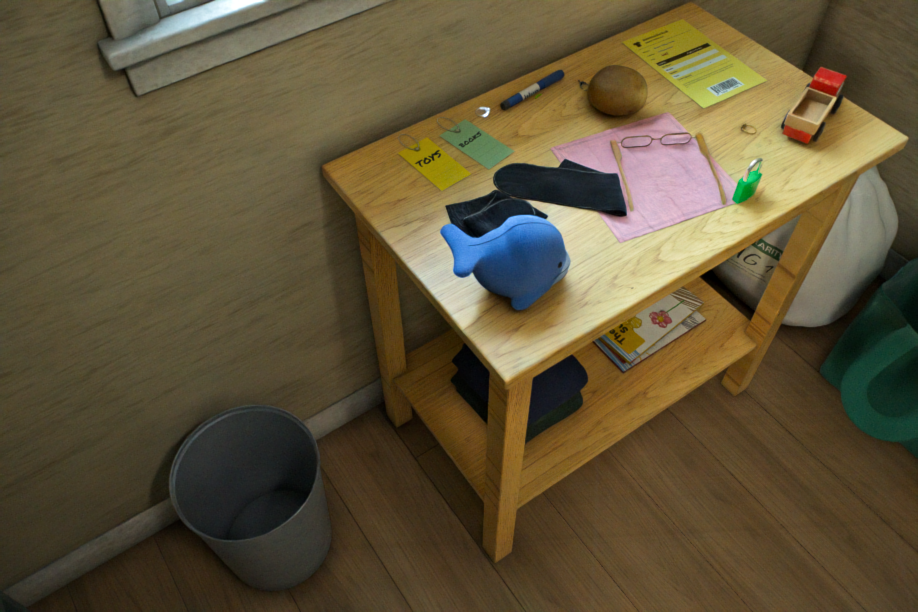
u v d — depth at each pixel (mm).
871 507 1647
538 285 1004
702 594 1542
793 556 1586
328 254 1385
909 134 1795
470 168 1204
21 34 853
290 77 1092
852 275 1720
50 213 1017
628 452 1733
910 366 1652
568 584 1558
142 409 1373
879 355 1487
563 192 1160
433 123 1270
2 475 1282
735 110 1280
